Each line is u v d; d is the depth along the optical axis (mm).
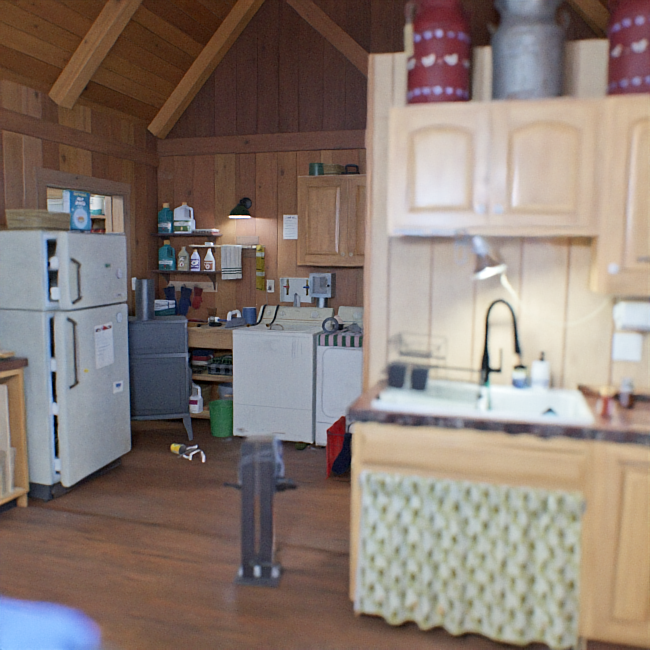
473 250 2621
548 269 2828
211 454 4854
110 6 4404
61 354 3708
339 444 4420
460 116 2557
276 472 2951
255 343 5123
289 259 5814
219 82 5829
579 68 2704
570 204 2478
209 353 5888
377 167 3000
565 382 2857
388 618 2521
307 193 5378
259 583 2926
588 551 2315
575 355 2833
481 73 2826
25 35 4091
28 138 4470
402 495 2500
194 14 5219
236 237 5942
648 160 2377
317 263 5428
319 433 5010
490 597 2421
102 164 5295
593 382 2823
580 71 2704
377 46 5385
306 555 3236
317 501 3954
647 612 2266
